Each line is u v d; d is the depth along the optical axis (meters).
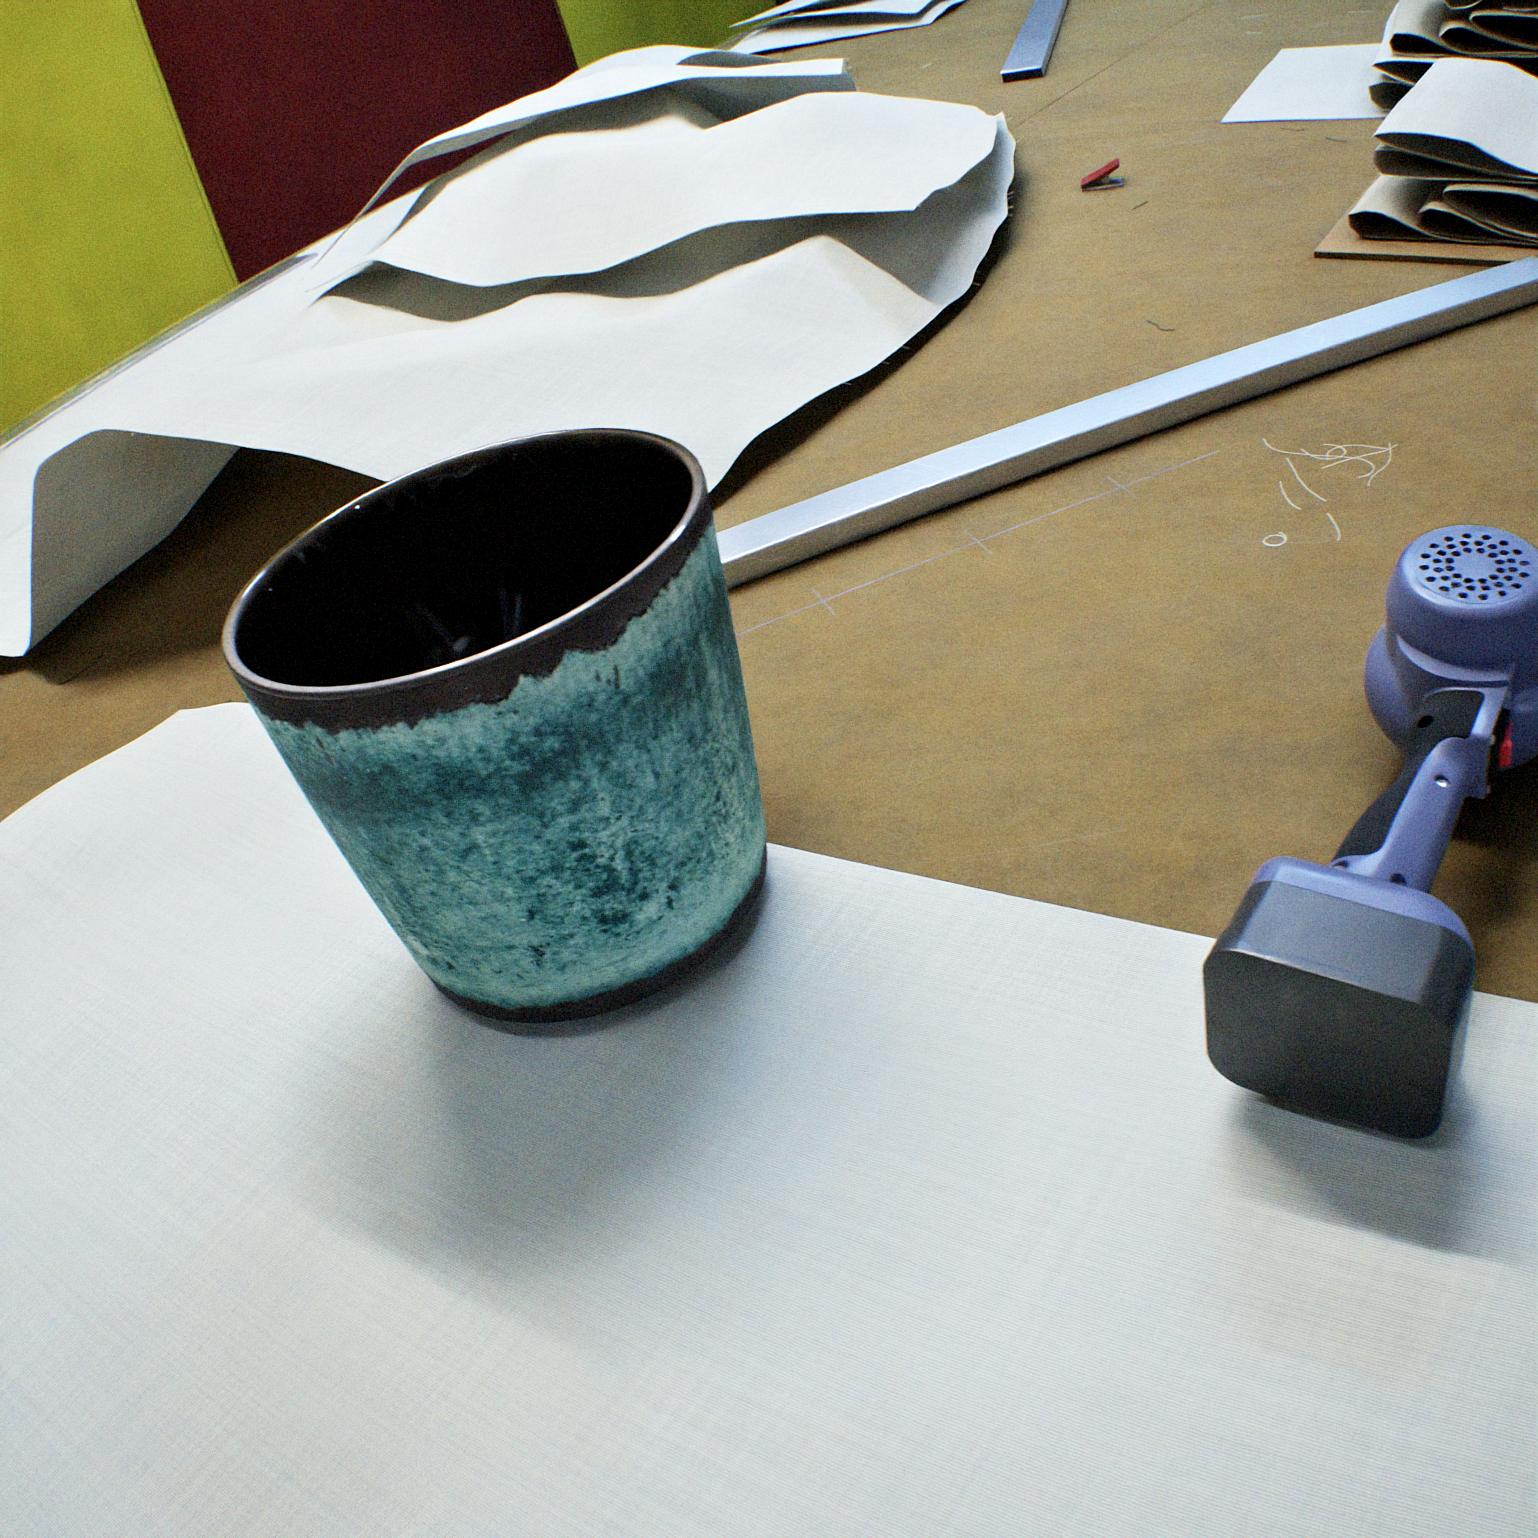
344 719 0.474
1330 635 0.666
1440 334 0.912
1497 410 0.806
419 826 0.501
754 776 0.587
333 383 0.993
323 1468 0.430
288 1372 0.467
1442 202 1.032
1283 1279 0.404
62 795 0.833
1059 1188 0.458
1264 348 0.910
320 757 0.494
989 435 0.896
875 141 1.305
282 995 0.644
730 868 0.570
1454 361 0.873
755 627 0.809
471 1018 0.602
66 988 0.695
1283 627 0.681
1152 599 0.731
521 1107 0.551
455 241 1.519
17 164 2.718
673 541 0.495
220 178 3.188
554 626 0.466
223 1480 0.431
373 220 2.293
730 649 0.550
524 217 1.477
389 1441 0.435
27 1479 0.442
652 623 0.493
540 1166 0.523
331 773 0.497
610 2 4.170
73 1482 0.438
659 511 0.594
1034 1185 0.462
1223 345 0.974
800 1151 0.500
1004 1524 0.365
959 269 1.174
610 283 1.358
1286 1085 0.444
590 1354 0.448
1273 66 1.695
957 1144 0.483
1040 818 0.615
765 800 0.677
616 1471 0.409
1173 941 0.535
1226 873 0.557
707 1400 0.424
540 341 1.057
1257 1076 0.450
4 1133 0.610
